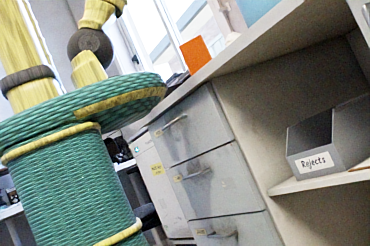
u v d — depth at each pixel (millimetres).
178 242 1840
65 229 810
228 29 1849
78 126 845
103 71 944
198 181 1252
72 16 3534
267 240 1043
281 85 1152
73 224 813
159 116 1338
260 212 1030
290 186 950
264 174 1045
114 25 3050
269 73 1145
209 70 980
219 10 1812
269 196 1033
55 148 832
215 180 1165
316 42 1221
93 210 825
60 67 3366
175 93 1152
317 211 1085
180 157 1302
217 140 1091
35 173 818
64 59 3399
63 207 816
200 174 1159
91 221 820
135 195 3344
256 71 1126
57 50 3394
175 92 1150
